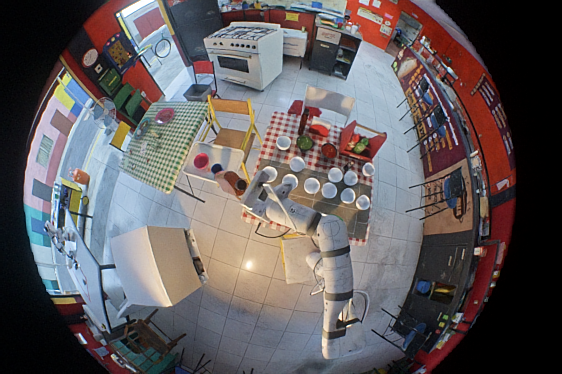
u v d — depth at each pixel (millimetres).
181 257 1114
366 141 797
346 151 912
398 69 2180
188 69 2403
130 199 1685
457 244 704
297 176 938
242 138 1199
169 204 1659
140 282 679
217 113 1985
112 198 1695
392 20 1447
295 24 1625
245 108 933
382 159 1756
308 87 1065
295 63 2296
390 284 1313
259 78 1732
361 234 833
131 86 1277
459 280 433
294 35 1601
